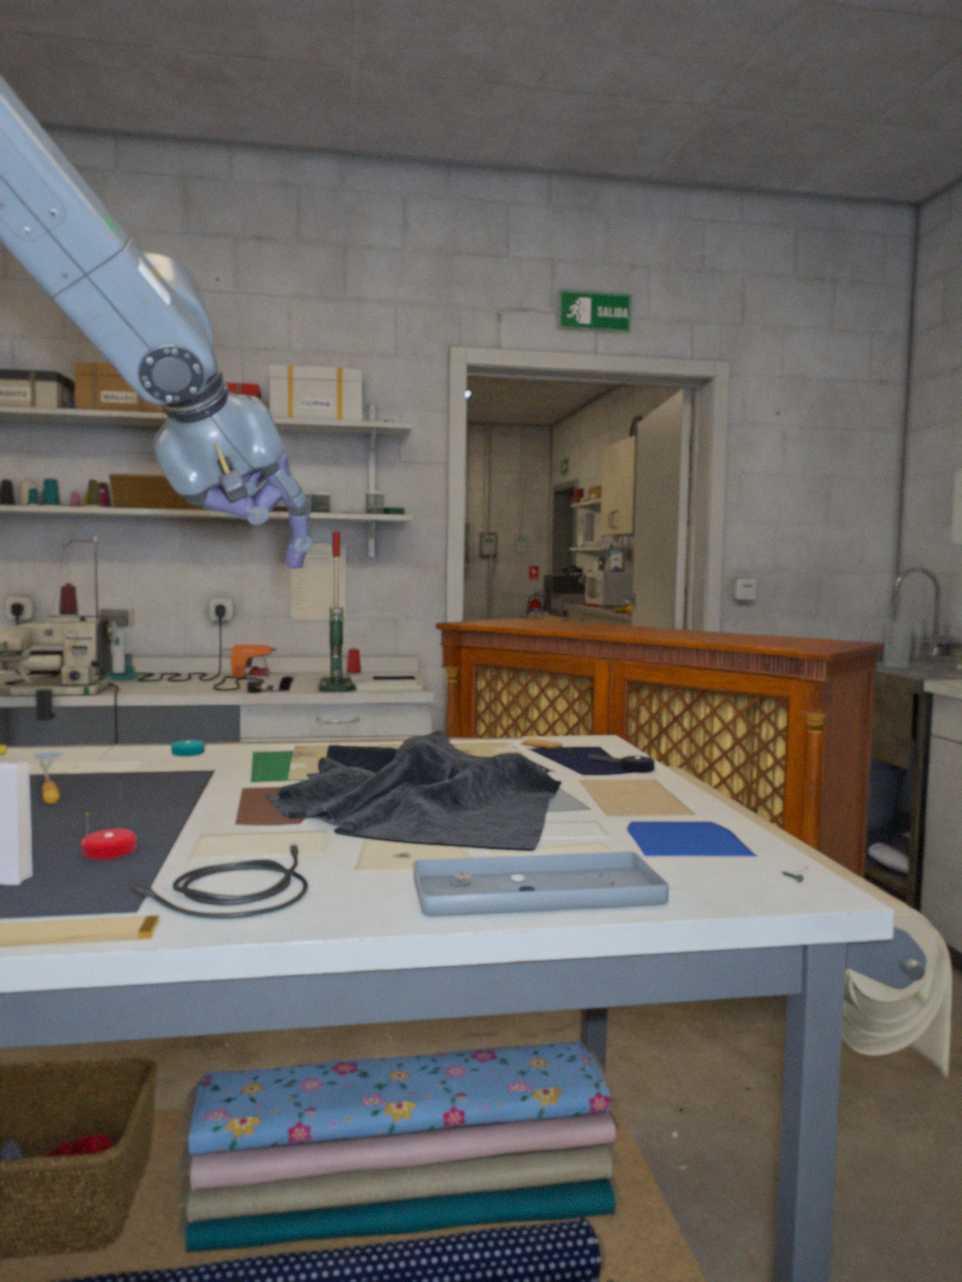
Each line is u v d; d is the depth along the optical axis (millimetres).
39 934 839
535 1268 1280
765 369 3853
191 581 3539
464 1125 1455
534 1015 2528
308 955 850
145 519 3490
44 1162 1347
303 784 1281
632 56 2791
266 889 960
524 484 10390
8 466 3393
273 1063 2268
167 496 3283
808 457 3921
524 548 10428
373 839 1154
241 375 3503
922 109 3087
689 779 1688
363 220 3528
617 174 3644
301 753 1650
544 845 1147
